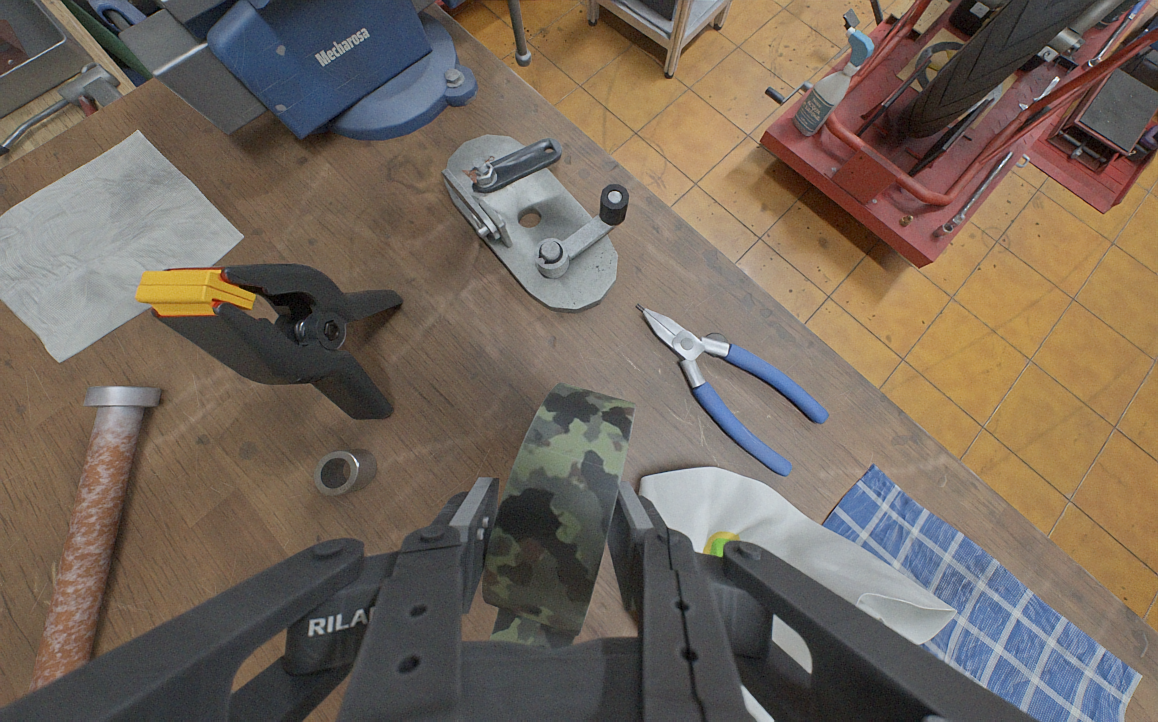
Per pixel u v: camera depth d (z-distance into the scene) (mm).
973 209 1128
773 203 1346
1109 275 1310
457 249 295
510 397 269
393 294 265
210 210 297
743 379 276
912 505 257
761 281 1271
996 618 242
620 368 276
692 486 231
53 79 504
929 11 1278
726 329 285
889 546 250
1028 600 245
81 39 532
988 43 774
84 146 309
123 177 302
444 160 315
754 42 1525
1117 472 1148
